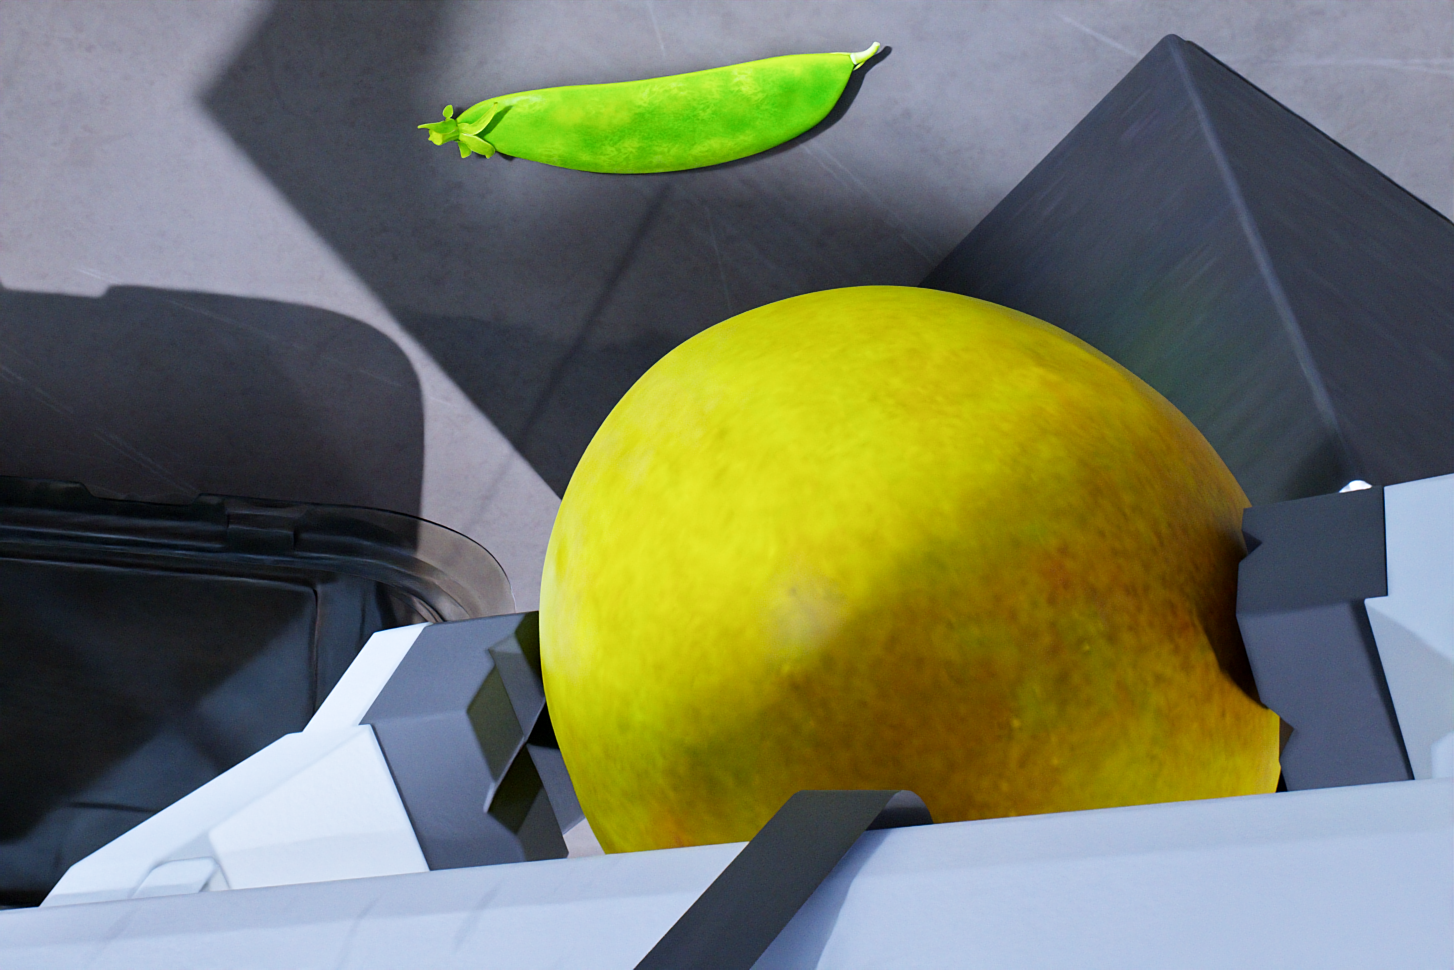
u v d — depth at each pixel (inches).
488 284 18.87
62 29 17.70
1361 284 15.25
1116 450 5.99
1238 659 5.85
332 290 18.96
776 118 17.62
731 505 5.90
